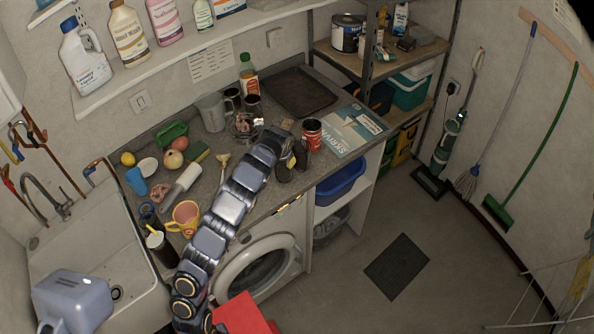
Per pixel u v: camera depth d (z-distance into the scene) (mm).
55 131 972
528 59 980
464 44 1322
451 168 1977
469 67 1389
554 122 980
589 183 911
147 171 1204
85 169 1144
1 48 508
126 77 837
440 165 1880
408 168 2209
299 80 1401
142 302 1023
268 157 562
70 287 315
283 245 1339
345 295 1806
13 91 565
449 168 1995
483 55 1216
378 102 1569
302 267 1824
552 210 1272
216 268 517
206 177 1161
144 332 1208
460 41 1333
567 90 795
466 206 1995
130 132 1210
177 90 1210
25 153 931
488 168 1656
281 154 626
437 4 1299
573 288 899
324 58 1372
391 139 1857
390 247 1916
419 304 1720
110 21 709
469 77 1432
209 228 503
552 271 1409
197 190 1135
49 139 974
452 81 1541
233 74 1317
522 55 1003
